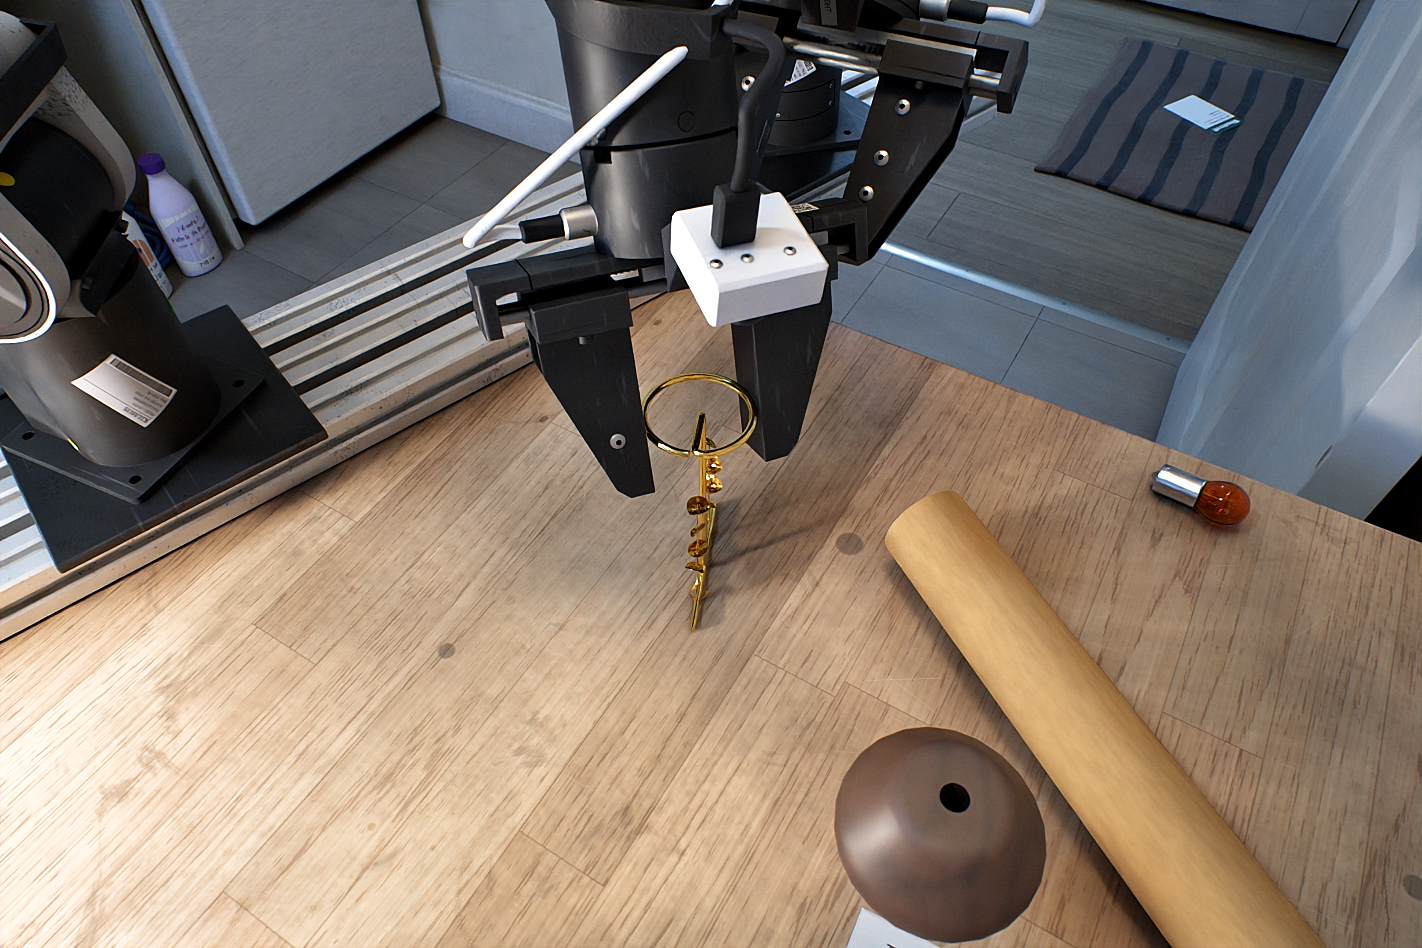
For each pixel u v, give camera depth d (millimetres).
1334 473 561
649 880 362
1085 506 481
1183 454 504
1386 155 739
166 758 395
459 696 413
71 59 1683
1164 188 1964
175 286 1773
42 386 408
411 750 397
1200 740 399
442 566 457
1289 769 391
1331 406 589
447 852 369
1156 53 2347
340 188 1983
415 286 559
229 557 461
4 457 456
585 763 393
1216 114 2159
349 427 488
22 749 397
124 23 1514
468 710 408
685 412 524
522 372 545
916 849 225
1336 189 879
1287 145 2070
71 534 425
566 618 438
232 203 1806
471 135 2118
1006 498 484
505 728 403
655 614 440
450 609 441
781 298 268
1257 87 2237
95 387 409
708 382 540
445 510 480
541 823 377
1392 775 389
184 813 380
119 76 1635
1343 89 1115
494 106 2063
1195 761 393
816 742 399
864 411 524
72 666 422
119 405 420
